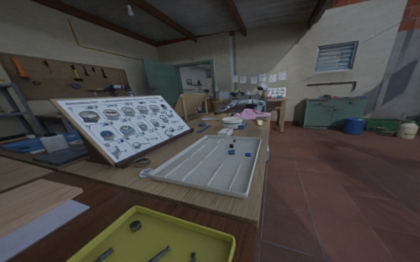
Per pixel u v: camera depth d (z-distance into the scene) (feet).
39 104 6.358
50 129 6.501
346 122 8.166
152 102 2.305
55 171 1.417
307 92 9.805
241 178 1.117
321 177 4.365
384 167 4.702
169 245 0.646
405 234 2.585
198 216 0.800
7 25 5.503
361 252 2.345
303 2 6.722
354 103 8.308
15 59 5.612
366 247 2.413
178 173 1.240
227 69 11.051
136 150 1.615
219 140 1.990
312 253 2.370
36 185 1.111
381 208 3.154
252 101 4.784
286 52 9.358
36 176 1.340
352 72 8.613
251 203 0.871
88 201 0.968
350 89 8.950
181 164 1.382
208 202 0.899
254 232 0.691
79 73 7.566
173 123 2.368
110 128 1.552
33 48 6.122
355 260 2.242
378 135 7.688
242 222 0.798
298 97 10.108
